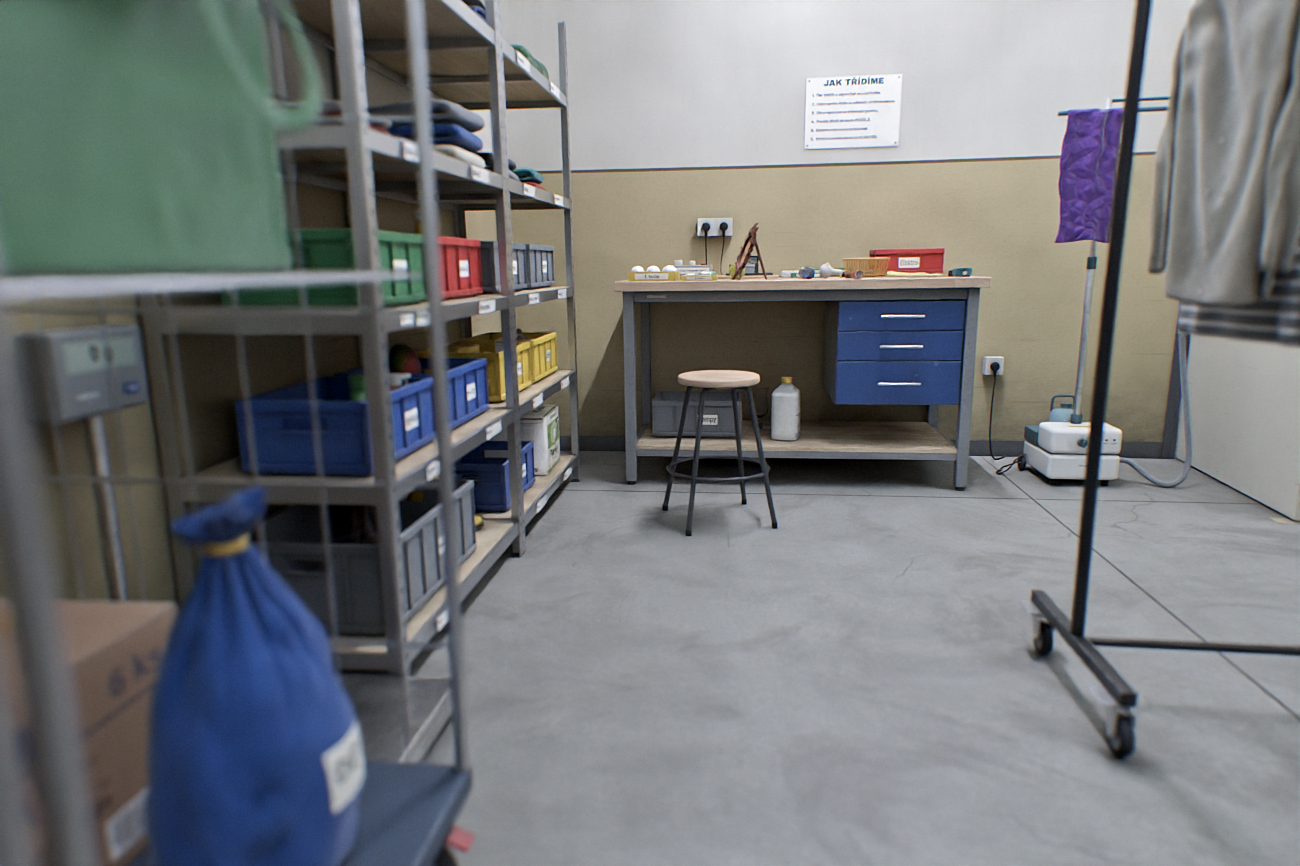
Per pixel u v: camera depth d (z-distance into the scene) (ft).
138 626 3.714
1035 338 13.336
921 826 4.839
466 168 7.416
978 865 4.535
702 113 13.207
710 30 12.955
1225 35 5.498
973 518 10.496
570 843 4.723
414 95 3.647
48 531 5.129
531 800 5.099
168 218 2.568
